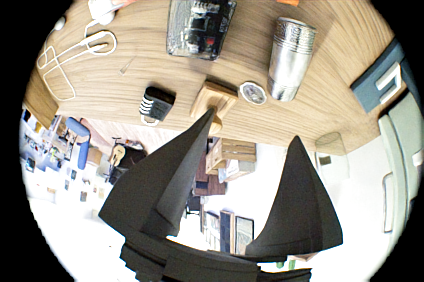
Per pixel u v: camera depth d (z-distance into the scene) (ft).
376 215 0.507
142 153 8.691
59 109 0.358
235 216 4.658
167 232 0.189
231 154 3.794
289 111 0.568
